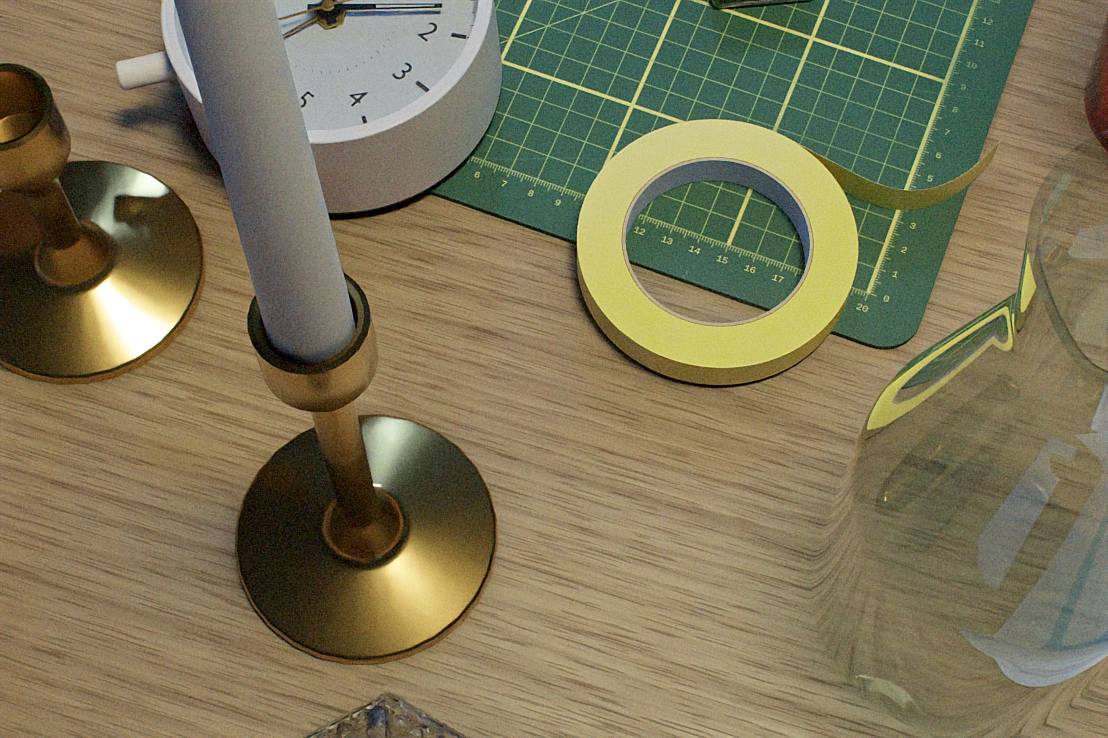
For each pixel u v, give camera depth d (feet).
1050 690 2.041
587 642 2.057
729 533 2.107
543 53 2.338
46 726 2.017
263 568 2.064
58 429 2.149
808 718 2.027
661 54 2.339
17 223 2.219
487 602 2.074
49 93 1.902
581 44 2.344
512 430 2.153
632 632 2.062
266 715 2.024
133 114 2.310
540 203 2.257
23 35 2.353
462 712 2.026
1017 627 2.068
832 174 2.249
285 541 2.069
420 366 2.183
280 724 2.020
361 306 1.594
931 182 2.272
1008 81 2.338
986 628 2.067
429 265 2.233
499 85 2.283
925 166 2.280
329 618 2.040
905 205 2.245
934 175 2.276
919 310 2.206
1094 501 2.125
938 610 2.074
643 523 2.111
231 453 2.140
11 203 2.236
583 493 2.124
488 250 2.242
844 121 2.304
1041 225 2.260
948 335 2.203
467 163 2.277
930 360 2.191
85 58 2.341
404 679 2.040
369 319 1.592
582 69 2.330
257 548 2.073
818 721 2.026
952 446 2.149
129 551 2.094
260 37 1.180
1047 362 2.191
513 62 2.333
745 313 2.212
